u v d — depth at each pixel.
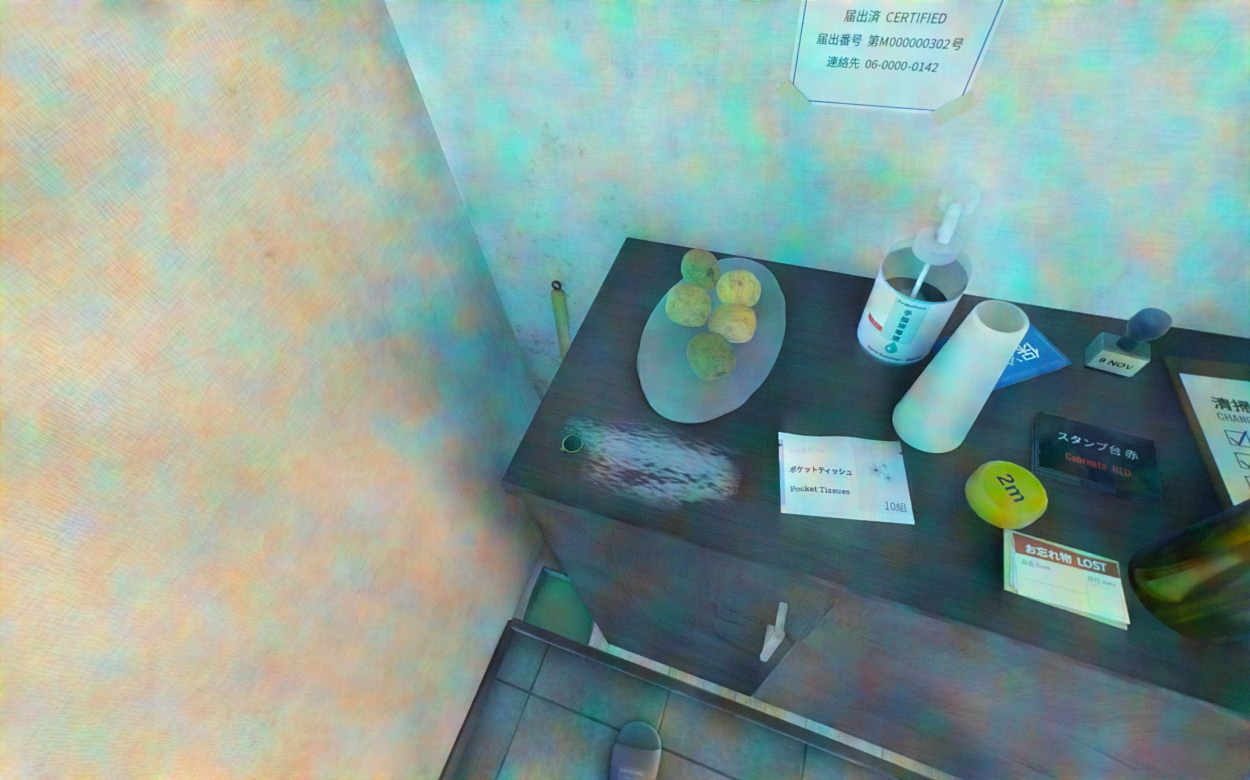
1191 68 0.406
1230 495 0.457
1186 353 0.543
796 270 0.656
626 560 0.618
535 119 0.626
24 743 0.423
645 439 0.538
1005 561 0.442
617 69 0.547
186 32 0.415
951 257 0.459
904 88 0.473
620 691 1.237
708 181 0.615
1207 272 0.514
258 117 0.477
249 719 0.620
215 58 0.436
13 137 0.343
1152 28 0.396
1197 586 0.374
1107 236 0.517
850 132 0.519
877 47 0.455
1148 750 0.519
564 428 0.554
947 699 0.623
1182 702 0.389
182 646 0.523
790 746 1.151
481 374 0.931
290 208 0.524
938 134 0.495
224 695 0.581
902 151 0.517
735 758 1.147
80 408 0.404
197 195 0.445
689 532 0.480
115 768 0.493
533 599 1.323
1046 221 0.524
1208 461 0.475
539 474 0.526
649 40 0.515
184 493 0.490
